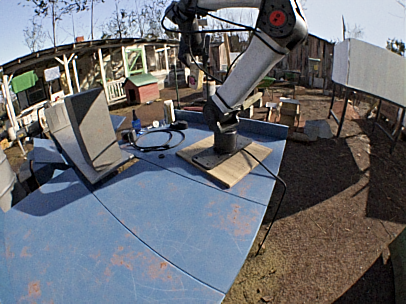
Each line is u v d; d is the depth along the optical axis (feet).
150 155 1.553
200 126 2.152
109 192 1.088
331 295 1.284
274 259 2.290
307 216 2.980
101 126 1.163
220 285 0.527
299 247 2.377
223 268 0.601
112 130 1.264
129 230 0.805
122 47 16.042
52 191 1.053
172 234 0.787
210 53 23.893
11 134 10.471
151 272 0.586
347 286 1.268
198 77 1.743
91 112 1.056
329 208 3.006
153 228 0.821
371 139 5.779
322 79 23.229
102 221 0.842
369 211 2.460
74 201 0.977
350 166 4.229
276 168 1.236
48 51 9.080
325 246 2.206
